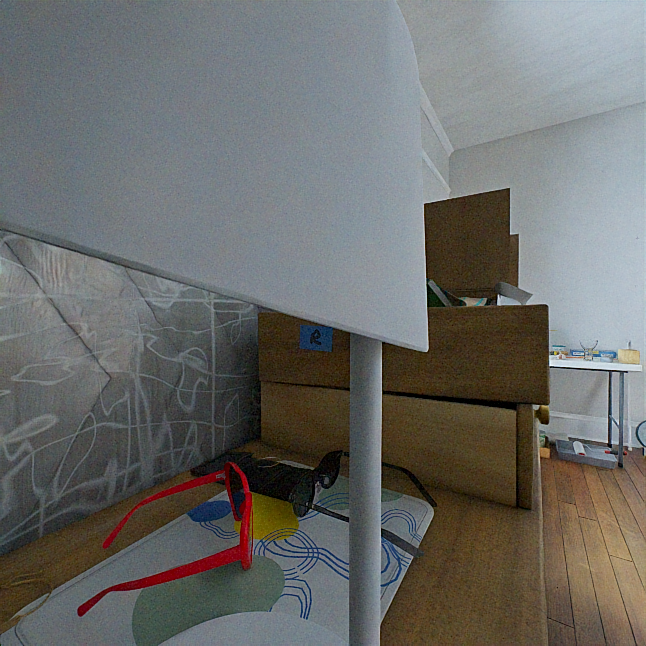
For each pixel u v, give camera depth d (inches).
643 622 46.13
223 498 16.87
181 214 2.18
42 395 15.62
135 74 2.32
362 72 3.27
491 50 82.43
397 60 3.81
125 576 11.90
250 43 2.66
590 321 111.45
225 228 2.28
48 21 2.37
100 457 17.66
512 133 120.93
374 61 3.43
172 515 15.70
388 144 3.46
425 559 12.77
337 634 9.68
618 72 90.43
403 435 18.84
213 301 24.16
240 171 2.41
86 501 17.14
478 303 23.69
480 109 106.42
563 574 54.67
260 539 13.78
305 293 2.50
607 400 109.57
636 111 104.09
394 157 3.53
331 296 2.65
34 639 9.61
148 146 2.21
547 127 116.53
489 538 13.92
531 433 15.70
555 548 60.68
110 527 14.86
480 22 74.43
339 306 2.69
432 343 18.23
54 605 10.73
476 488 16.96
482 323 17.10
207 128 2.37
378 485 5.73
